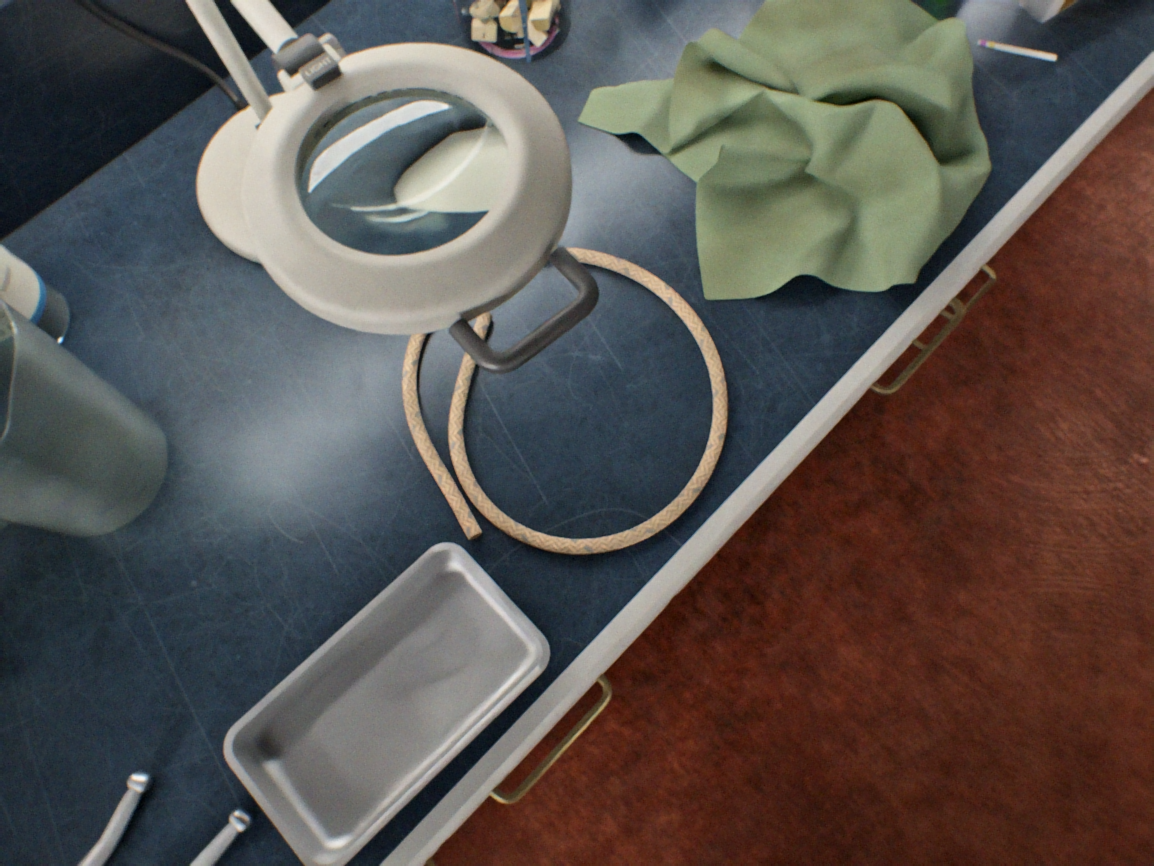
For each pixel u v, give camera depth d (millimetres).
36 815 553
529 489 620
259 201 383
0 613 597
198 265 690
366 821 545
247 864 540
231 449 635
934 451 1518
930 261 677
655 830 1319
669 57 752
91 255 695
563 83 745
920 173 651
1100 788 1327
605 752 1359
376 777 554
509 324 666
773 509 1489
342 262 367
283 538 611
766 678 1393
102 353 665
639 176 710
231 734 538
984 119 722
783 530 1476
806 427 631
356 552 607
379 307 367
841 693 1382
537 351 369
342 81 401
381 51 413
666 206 699
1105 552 1451
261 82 752
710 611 1431
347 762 558
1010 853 1299
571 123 730
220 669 581
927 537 1466
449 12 775
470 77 400
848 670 1394
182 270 689
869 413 1546
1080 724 1359
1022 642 1403
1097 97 727
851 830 1313
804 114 673
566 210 391
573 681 574
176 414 646
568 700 572
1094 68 737
